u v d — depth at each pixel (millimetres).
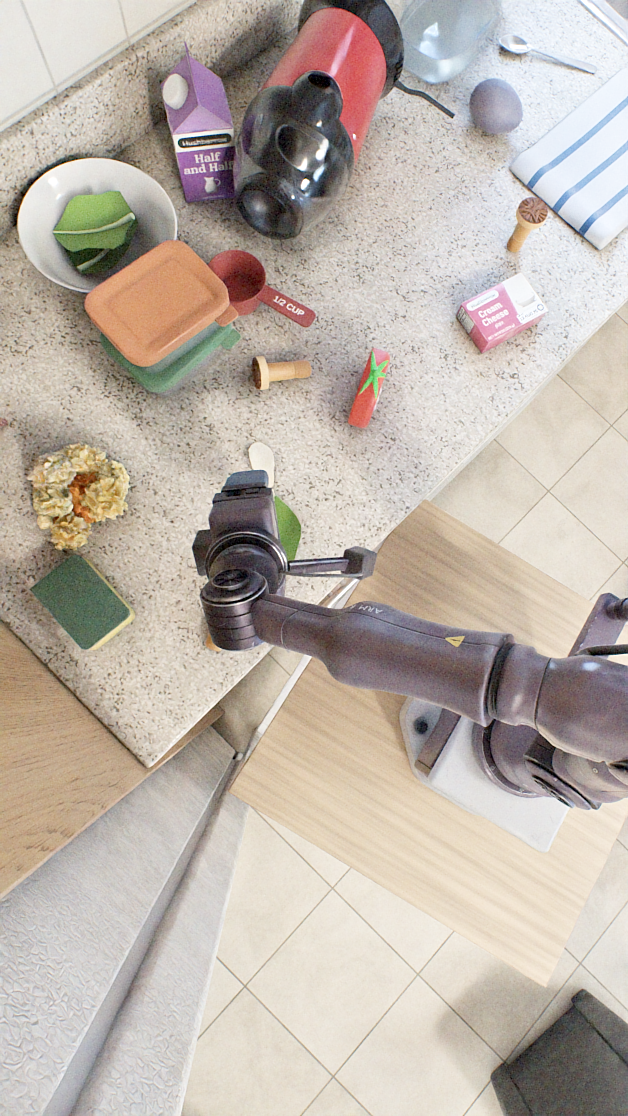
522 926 872
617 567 1757
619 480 1804
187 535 719
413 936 1526
